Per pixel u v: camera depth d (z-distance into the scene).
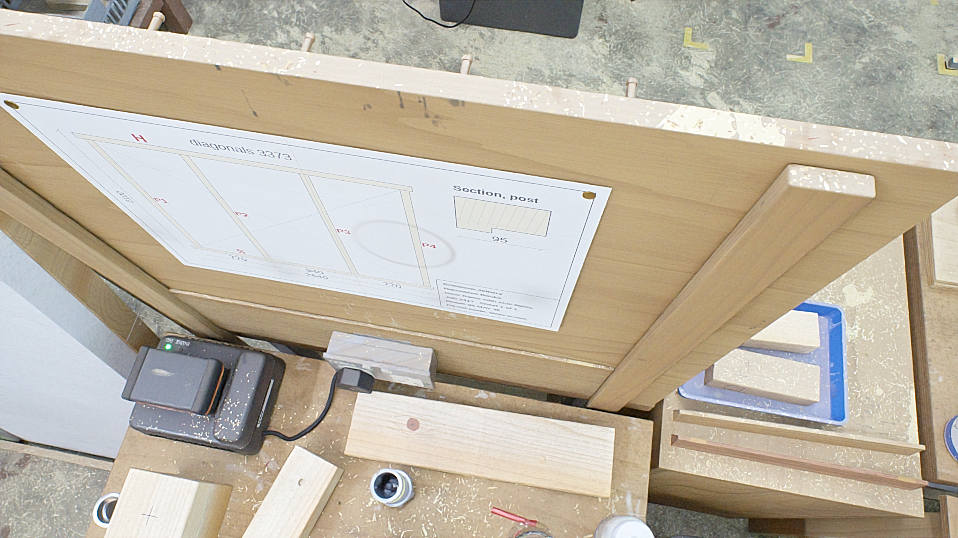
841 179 0.315
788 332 0.966
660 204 0.385
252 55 0.338
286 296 0.739
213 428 0.841
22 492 1.702
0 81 0.396
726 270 0.418
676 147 0.328
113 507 0.872
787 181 0.317
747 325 0.547
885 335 1.011
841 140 0.312
